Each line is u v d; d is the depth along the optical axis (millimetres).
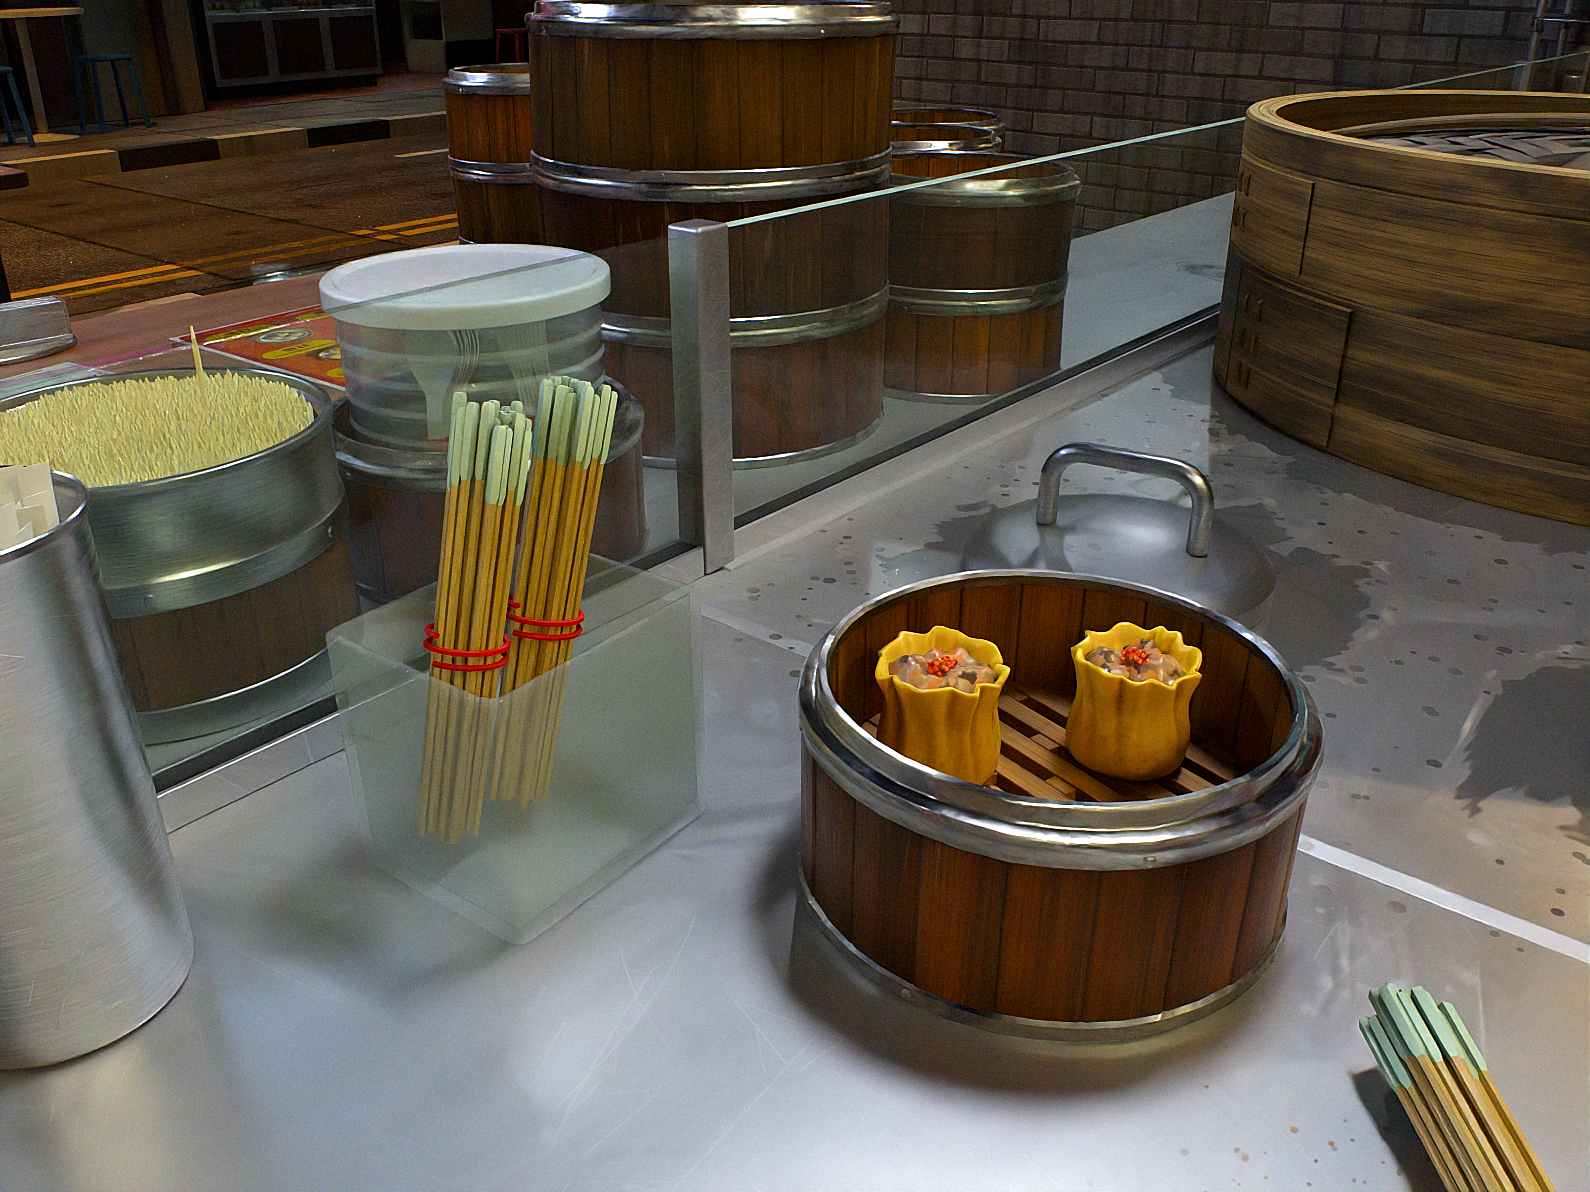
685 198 589
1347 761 411
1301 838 375
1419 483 625
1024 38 4464
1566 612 505
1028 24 4435
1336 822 382
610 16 571
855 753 310
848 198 550
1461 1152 254
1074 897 288
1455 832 377
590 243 617
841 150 605
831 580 530
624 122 582
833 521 584
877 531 576
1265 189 687
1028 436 689
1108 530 529
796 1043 305
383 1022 310
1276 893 314
